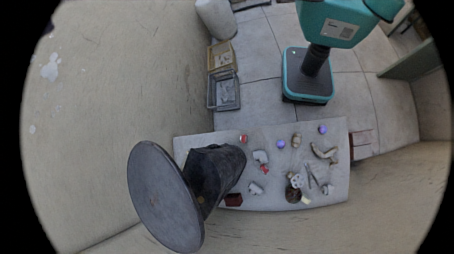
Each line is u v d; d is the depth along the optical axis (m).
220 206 0.521
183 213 0.132
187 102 0.833
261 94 1.114
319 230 0.248
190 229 0.127
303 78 0.772
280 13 1.081
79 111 0.169
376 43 0.613
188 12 0.794
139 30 0.367
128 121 0.378
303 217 0.346
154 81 0.528
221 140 0.541
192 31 0.897
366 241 0.112
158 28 0.494
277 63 1.077
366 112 0.736
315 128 0.414
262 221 0.383
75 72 0.133
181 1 0.657
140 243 0.206
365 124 0.738
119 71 0.317
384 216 0.137
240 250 0.243
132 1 0.251
